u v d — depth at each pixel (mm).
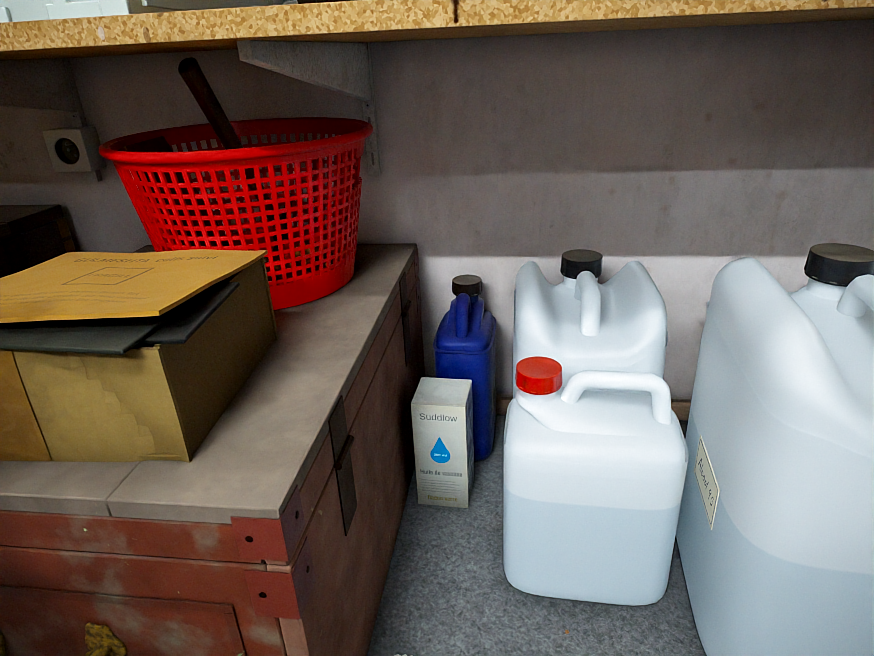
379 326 668
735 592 536
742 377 508
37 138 931
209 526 400
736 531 523
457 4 384
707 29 760
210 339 478
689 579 662
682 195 851
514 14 382
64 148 910
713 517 573
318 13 396
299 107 863
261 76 851
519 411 655
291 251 656
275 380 541
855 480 439
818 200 832
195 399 451
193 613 442
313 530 456
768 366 465
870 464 432
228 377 506
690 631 639
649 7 371
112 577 435
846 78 764
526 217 892
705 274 896
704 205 853
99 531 416
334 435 501
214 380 483
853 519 453
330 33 401
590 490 602
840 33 744
